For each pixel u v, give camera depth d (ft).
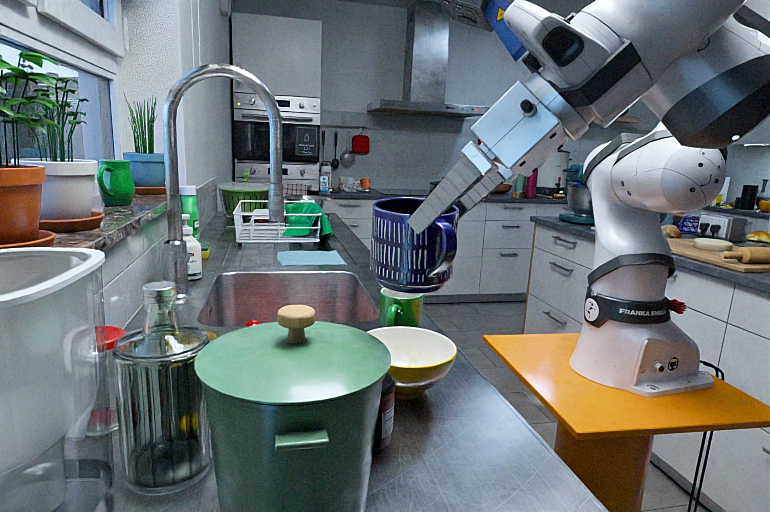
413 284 1.553
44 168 2.051
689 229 8.121
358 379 1.307
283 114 11.247
